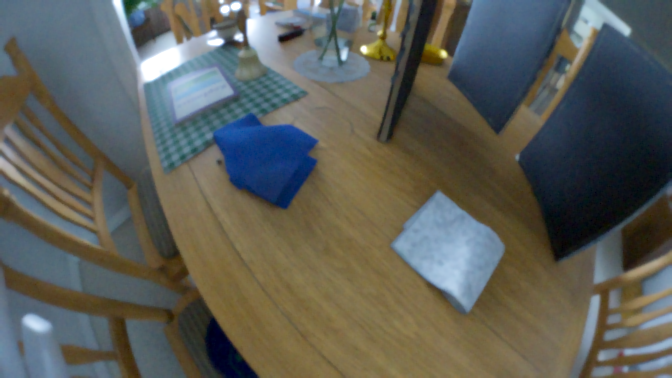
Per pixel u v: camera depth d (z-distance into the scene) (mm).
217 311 194
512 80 334
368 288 226
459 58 472
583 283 204
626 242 872
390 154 346
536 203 306
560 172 254
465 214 275
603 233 150
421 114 418
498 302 210
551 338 162
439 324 200
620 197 128
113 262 284
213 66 484
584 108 194
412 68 320
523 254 249
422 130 389
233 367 264
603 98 152
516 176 341
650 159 77
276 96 416
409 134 379
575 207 214
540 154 305
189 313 385
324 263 241
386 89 462
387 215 282
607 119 150
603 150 162
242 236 251
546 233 269
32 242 349
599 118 166
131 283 741
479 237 244
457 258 233
